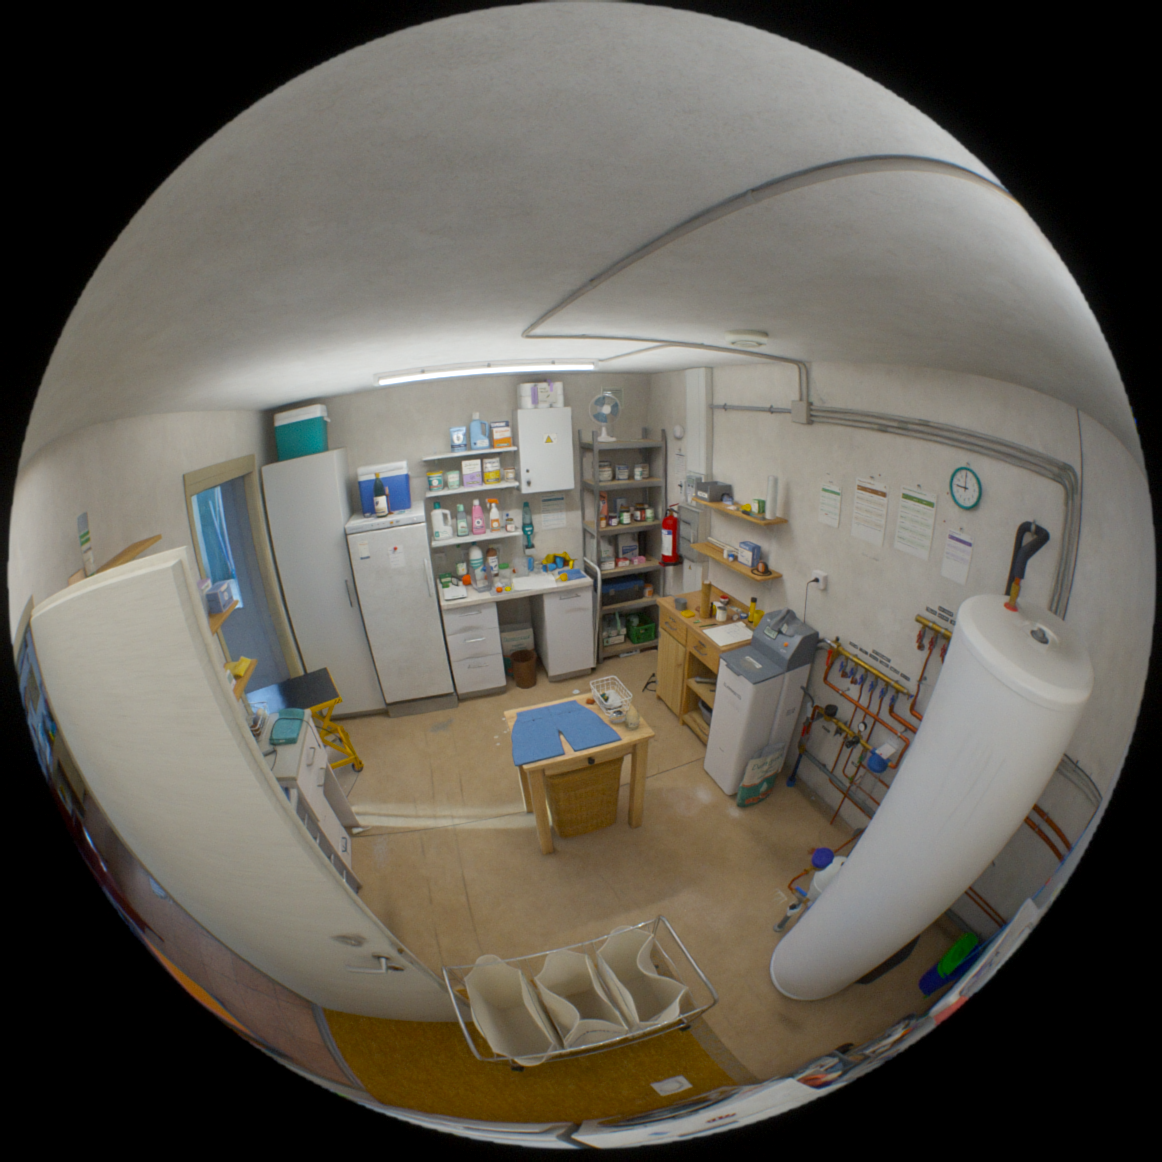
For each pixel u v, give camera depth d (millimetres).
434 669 3206
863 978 842
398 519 2783
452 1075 635
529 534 3675
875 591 1848
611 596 3870
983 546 1211
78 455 453
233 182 128
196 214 132
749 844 2044
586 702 2253
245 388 1373
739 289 848
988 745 527
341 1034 678
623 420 3708
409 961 734
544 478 3414
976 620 679
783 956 1152
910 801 749
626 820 2326
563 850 2131
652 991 1188
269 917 553
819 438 2037
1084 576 646
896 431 1535
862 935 757
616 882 1910
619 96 182
